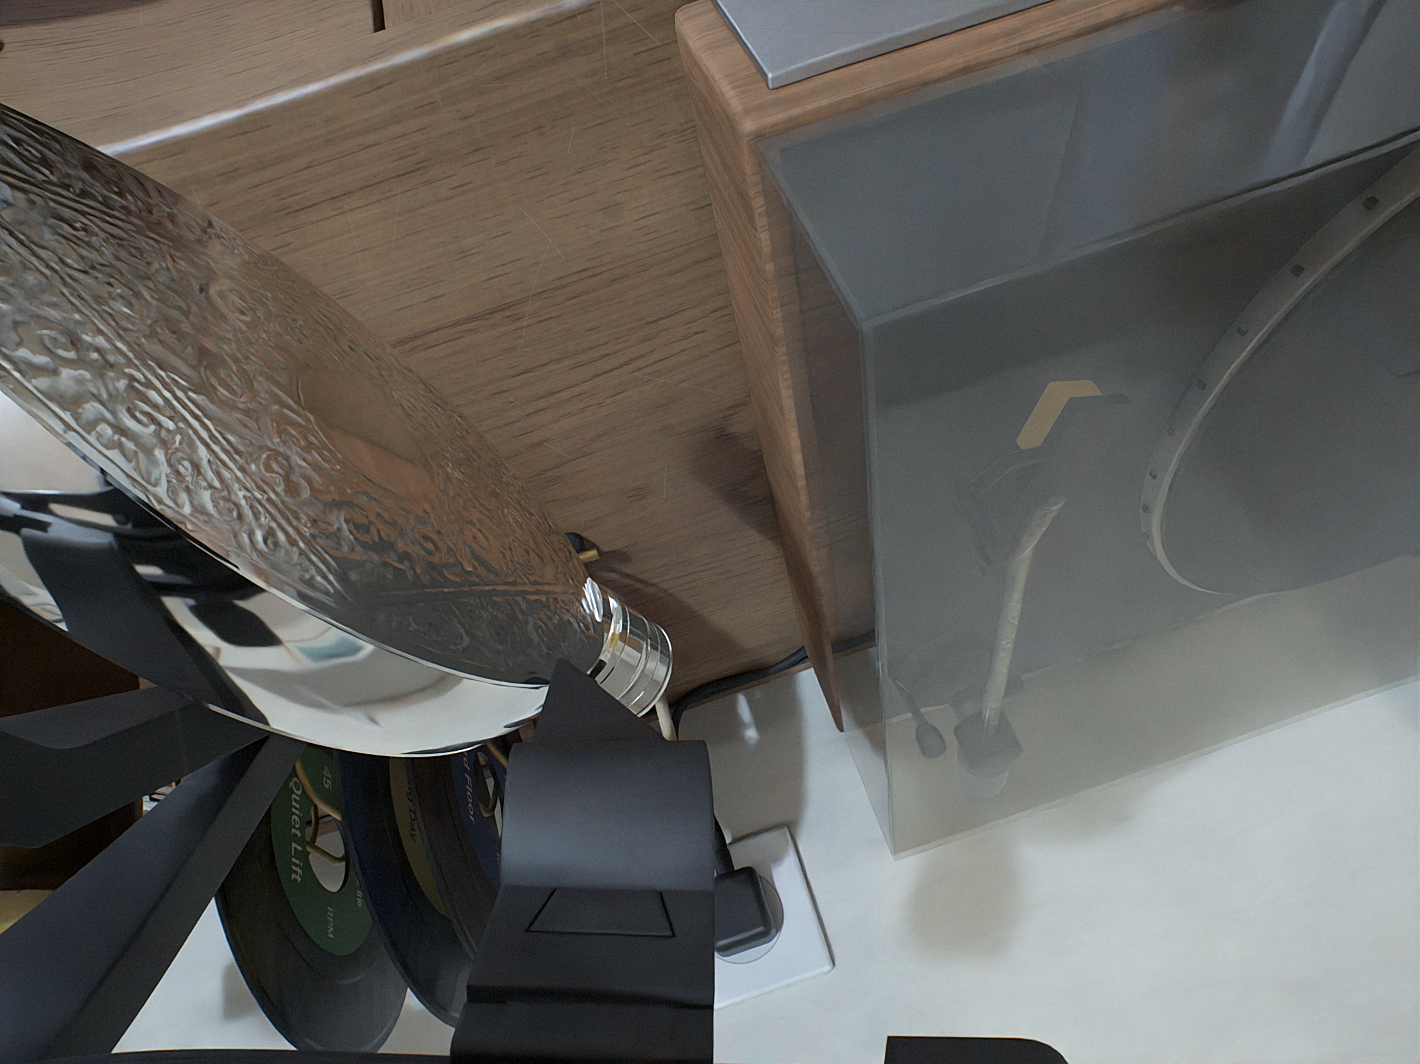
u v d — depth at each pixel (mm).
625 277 308
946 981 480
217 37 294
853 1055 469
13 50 305
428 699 132
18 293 102
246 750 135
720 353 347
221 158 243
